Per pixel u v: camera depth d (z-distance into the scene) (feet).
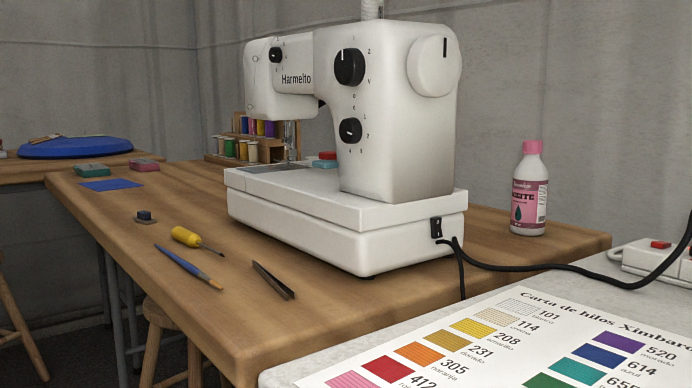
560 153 3.231
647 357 1.384
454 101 2.013
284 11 5.625
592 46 2.983
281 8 5.667
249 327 1.584
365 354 1.413
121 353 4.734
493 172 3.670
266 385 1.305
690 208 2.685
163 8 7.457
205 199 3.402
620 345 1.449
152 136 7.655
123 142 5.873
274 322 1.616
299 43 2.279
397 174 1.903
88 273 7.449
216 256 2.253
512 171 3.539
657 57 2.717
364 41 1.872
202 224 2.782
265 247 2.373
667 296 1.786
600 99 2.985
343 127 1.964
